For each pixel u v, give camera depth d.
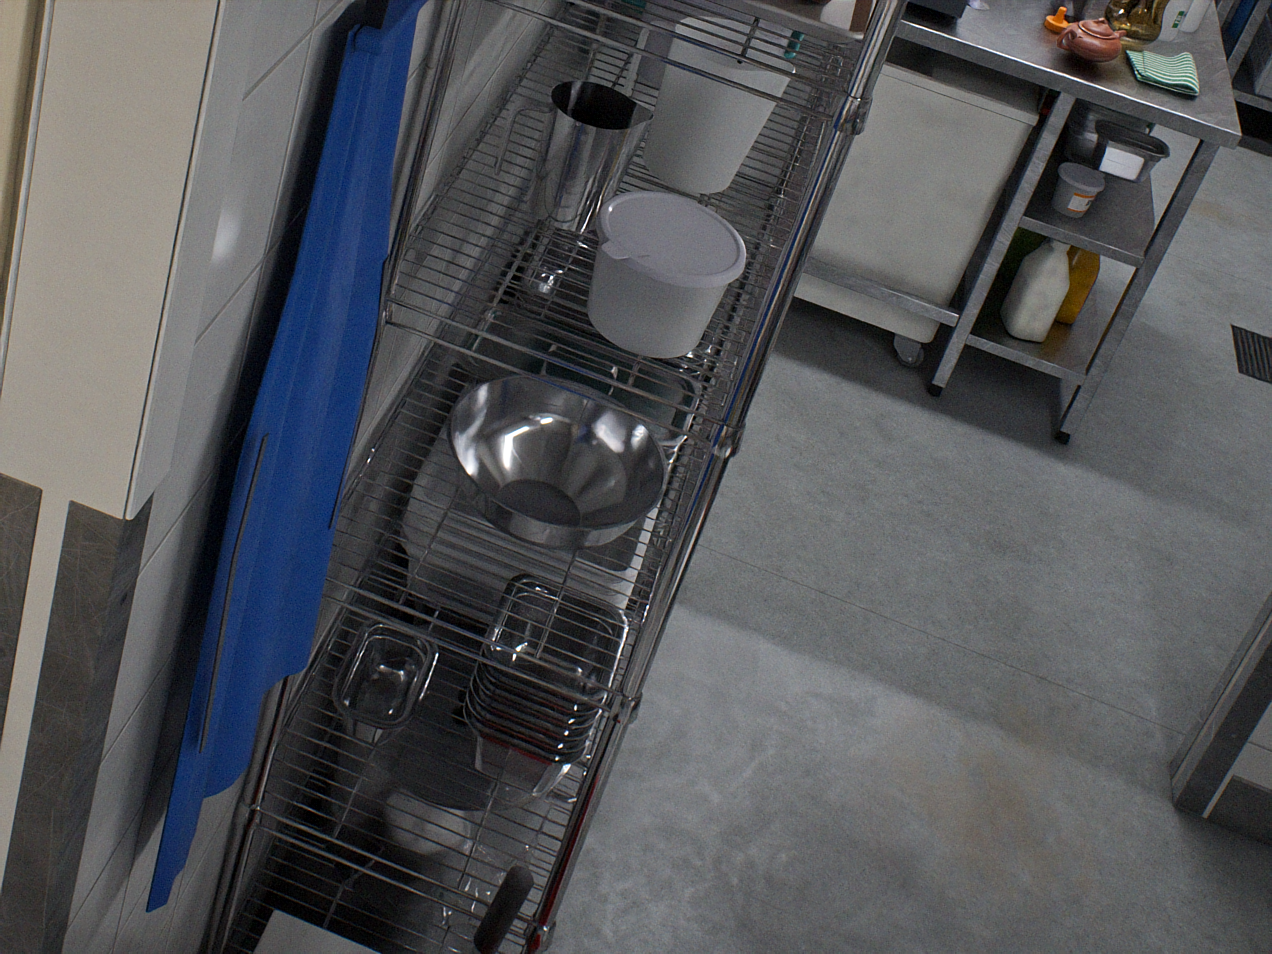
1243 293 5.178
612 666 2.203
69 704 1.311
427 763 2.439
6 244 1.341
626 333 1.811
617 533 2.051
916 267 4.252
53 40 1.077
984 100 4.027
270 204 1.316
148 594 1.370
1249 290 5.203
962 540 3.872
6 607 1.286
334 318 1.506
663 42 2.320
